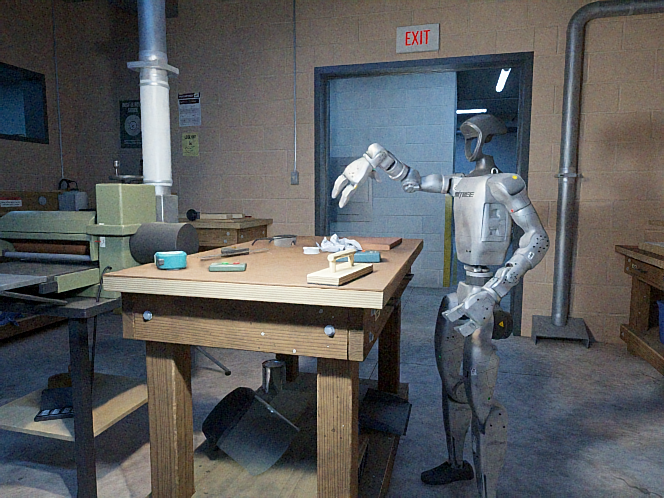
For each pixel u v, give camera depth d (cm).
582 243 333.3
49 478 173.8
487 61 337.1
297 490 138.7
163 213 183.9
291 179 380.5
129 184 165.7
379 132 531.3
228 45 388.7
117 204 161.7
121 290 116.8
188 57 399.7
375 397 198.1
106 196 162.6
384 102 526.5
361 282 107.3
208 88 397.3
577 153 328.3
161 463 129.7
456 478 172.3
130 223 166.3
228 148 398.1
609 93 319.4
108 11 415.2
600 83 320.6
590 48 319.7
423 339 342.1
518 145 349.6
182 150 409.8
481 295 130.4
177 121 408.2
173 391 126.4
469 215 147.0
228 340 115.9
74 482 171.4
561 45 324.1
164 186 185.6
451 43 342.8
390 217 537.8
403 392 207.8
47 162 409.6
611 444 198.4
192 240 170.2
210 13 390.0
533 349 320.5
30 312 157.5
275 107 383.3
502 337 143.5
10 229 174.0
